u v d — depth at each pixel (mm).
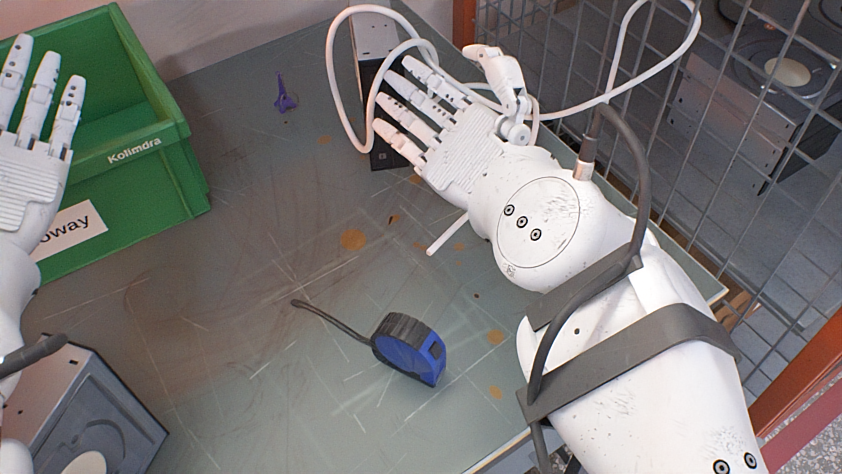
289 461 528
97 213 607
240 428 545
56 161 437
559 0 1122
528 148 463
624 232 404
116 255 652
